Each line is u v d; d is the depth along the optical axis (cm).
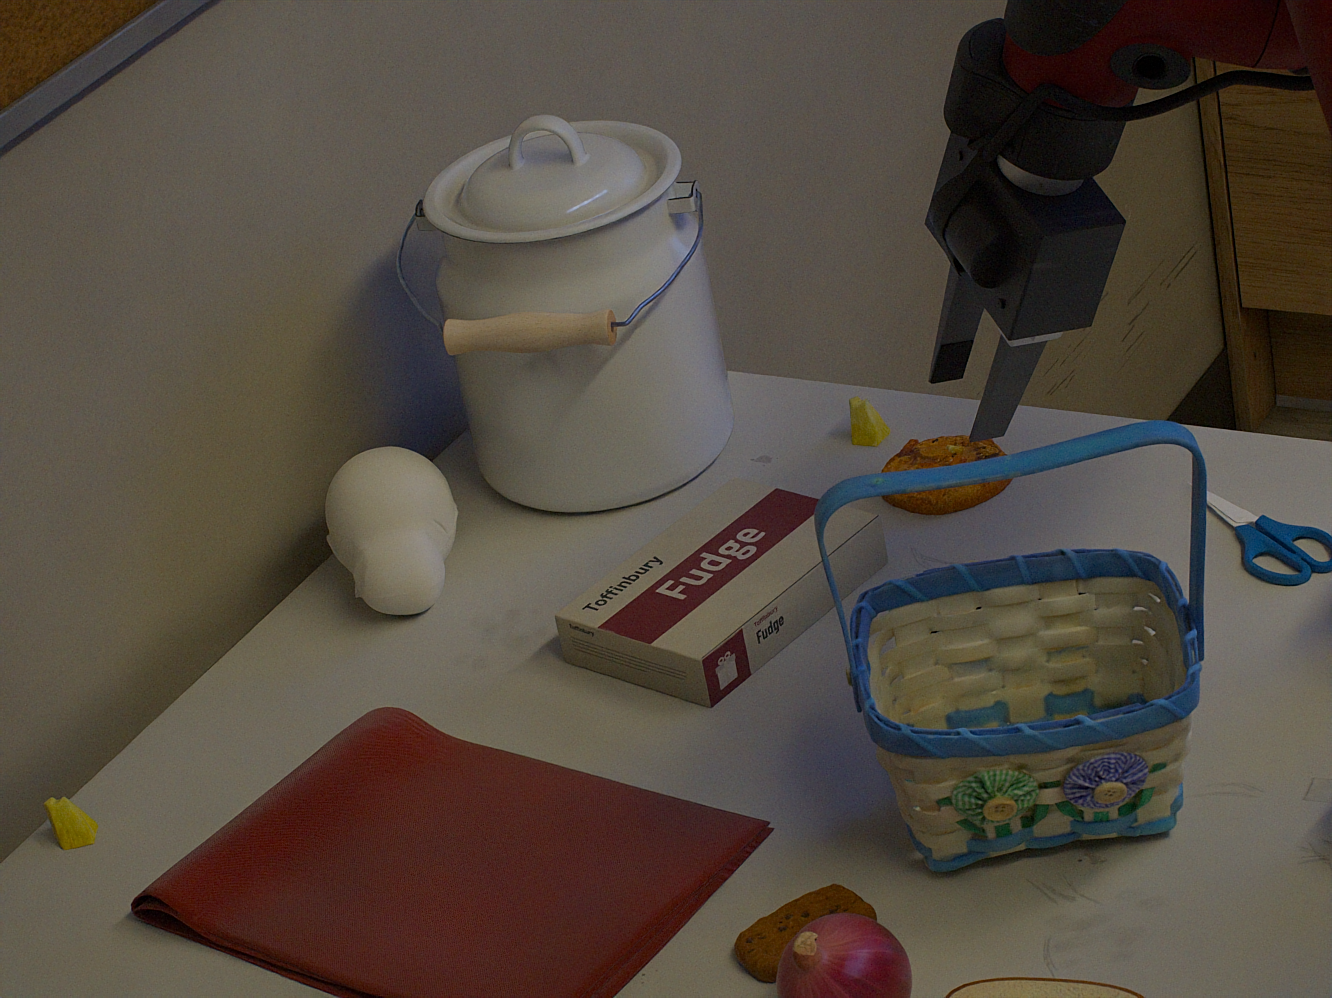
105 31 218.5
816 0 295.0
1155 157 356.6
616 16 269.5
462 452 250.3
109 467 225.5
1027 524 229.0
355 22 241.9
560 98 264.3
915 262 315.4
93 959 206.0
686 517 230.2
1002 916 194.6
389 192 247.5
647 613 221.0
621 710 218.7
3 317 215.5
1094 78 208.9
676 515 237.7
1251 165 363.9
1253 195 365.6
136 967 204.6
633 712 218.2
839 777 208.5
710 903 200.2
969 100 214.1
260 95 234.1
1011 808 192.3
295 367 240.7
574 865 204.7
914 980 191.2
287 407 240.5
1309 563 218.4
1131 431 189.8
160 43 224.9
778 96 291.5
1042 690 205.0
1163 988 187.0
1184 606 196.7
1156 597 219.0
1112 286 351.5
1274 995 185.0
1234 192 366.5
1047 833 196.6
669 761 213.0
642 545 235.1
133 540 228.3
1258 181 364.4
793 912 196.0
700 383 238.4
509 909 202.1
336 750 216.5
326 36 239.4
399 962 199.2
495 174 235.7
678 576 224.1
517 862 205.9
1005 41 212.8
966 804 192.8
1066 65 208.6
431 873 206.4
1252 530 222.3
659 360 235.0
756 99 288.6
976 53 213.6
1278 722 205.6
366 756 216.2
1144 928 191.6
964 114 214.8
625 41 270.9
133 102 223.4
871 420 241.1
